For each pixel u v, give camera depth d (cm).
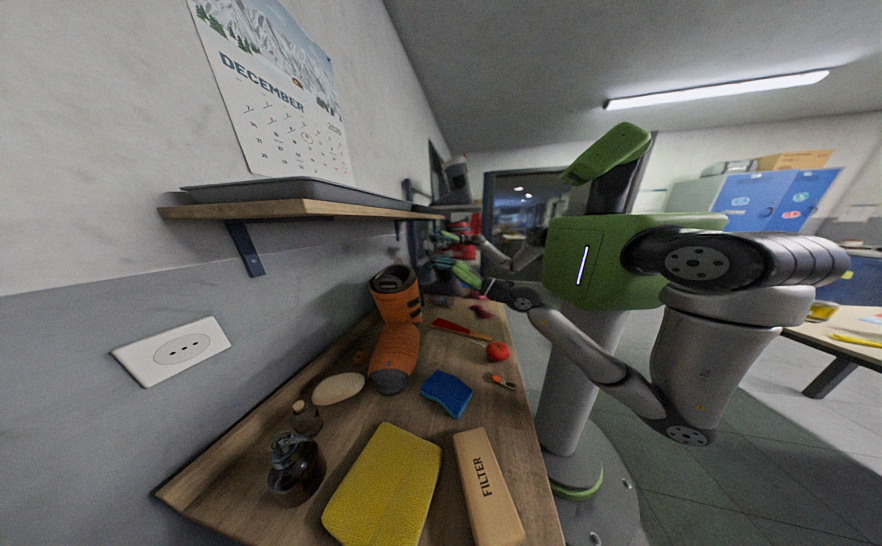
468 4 73.9
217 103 28.6
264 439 32.6
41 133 17.3
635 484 68.4
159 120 23.6
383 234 79.2
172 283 25.0
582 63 103.5
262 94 34.2
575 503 61.9
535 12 77.4
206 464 26.6
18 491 16.9
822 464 72.5
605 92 128.1
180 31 24.9
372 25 66.4
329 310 51.7
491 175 237.9
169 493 23.4
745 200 160.2
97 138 19.8
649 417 29.0
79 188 19.0
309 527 23.0
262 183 21.7
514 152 224.9
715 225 30.6
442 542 21.7
